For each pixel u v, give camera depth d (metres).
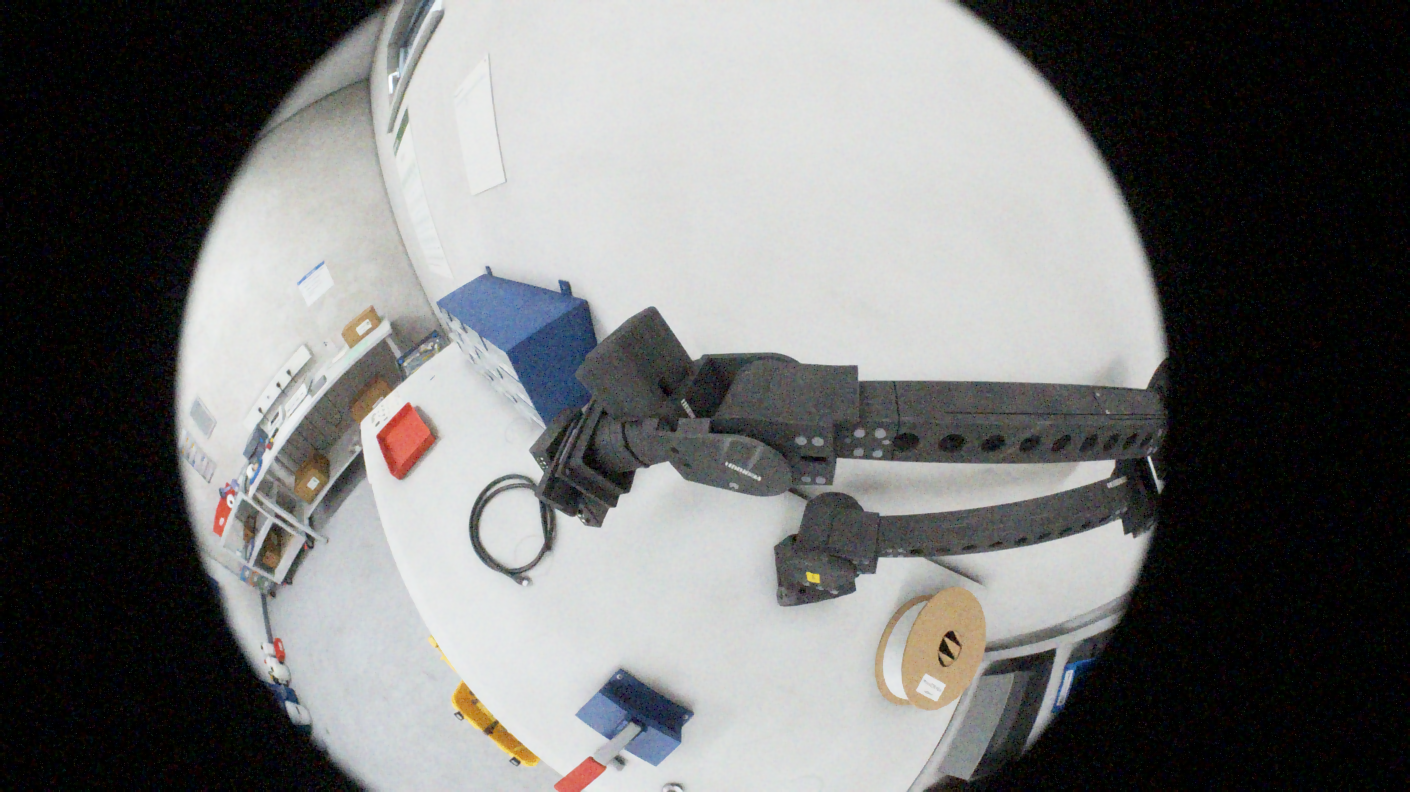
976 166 0.065
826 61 0.075
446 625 0.261
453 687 0.582
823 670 0.233
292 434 0.839
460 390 0.628
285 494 0.733
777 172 0.175
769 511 0.413
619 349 0.156
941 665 0.142
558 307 0.442
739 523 0.403
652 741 0.153
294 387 0.749
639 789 0.115
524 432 0.531
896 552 0.180
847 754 0.117
